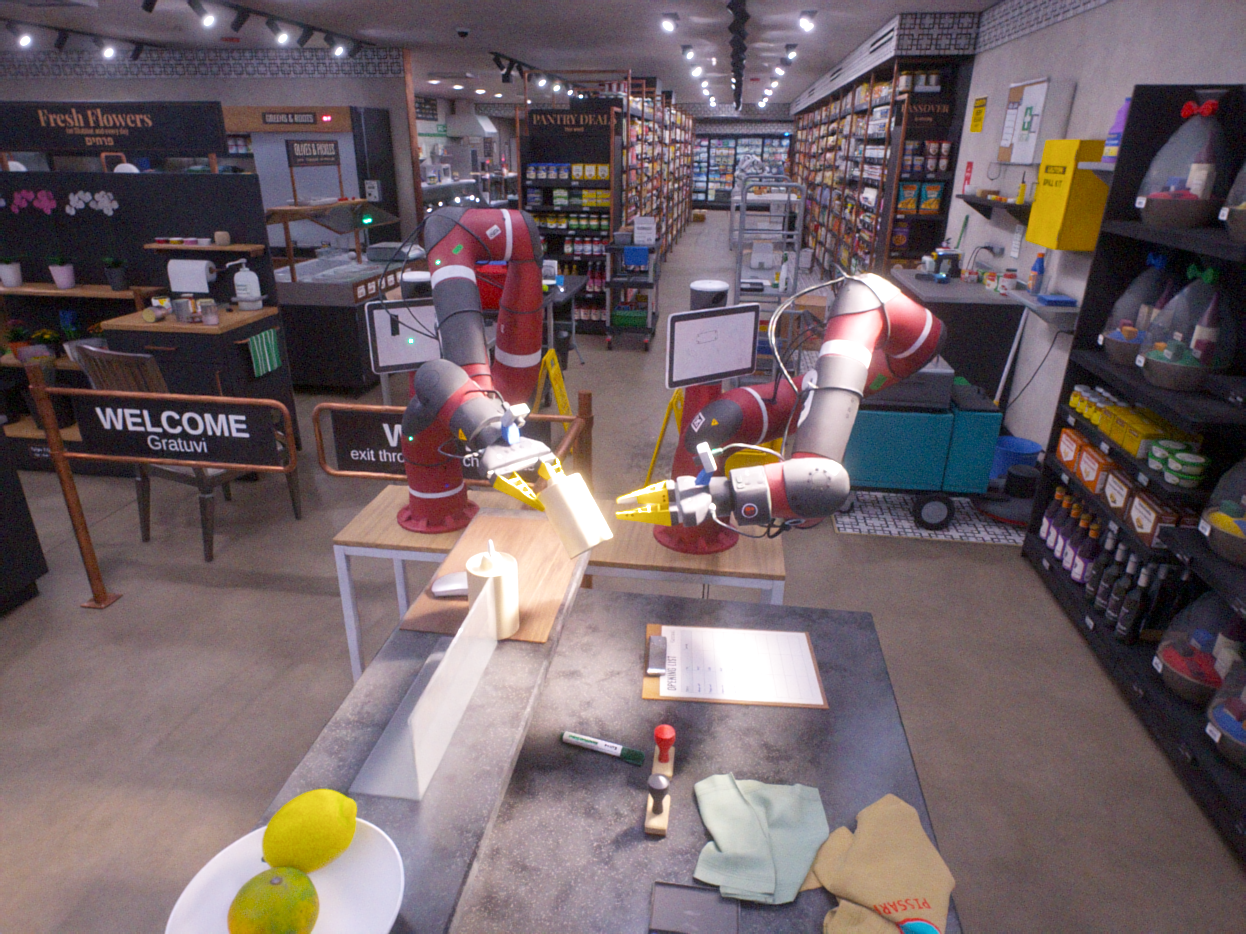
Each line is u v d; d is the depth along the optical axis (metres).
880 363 1.549
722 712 1.317
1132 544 2.738
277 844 0.760
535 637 1.214
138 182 4.388
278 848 0.759
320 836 0.762
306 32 7.147
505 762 0.973
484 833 0.878
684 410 1.792
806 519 1.257
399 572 2.278
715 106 19.566
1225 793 2.172
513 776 1.180
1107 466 3.023
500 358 1.803
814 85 13.177
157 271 4.581
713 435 1.701
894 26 6.456
